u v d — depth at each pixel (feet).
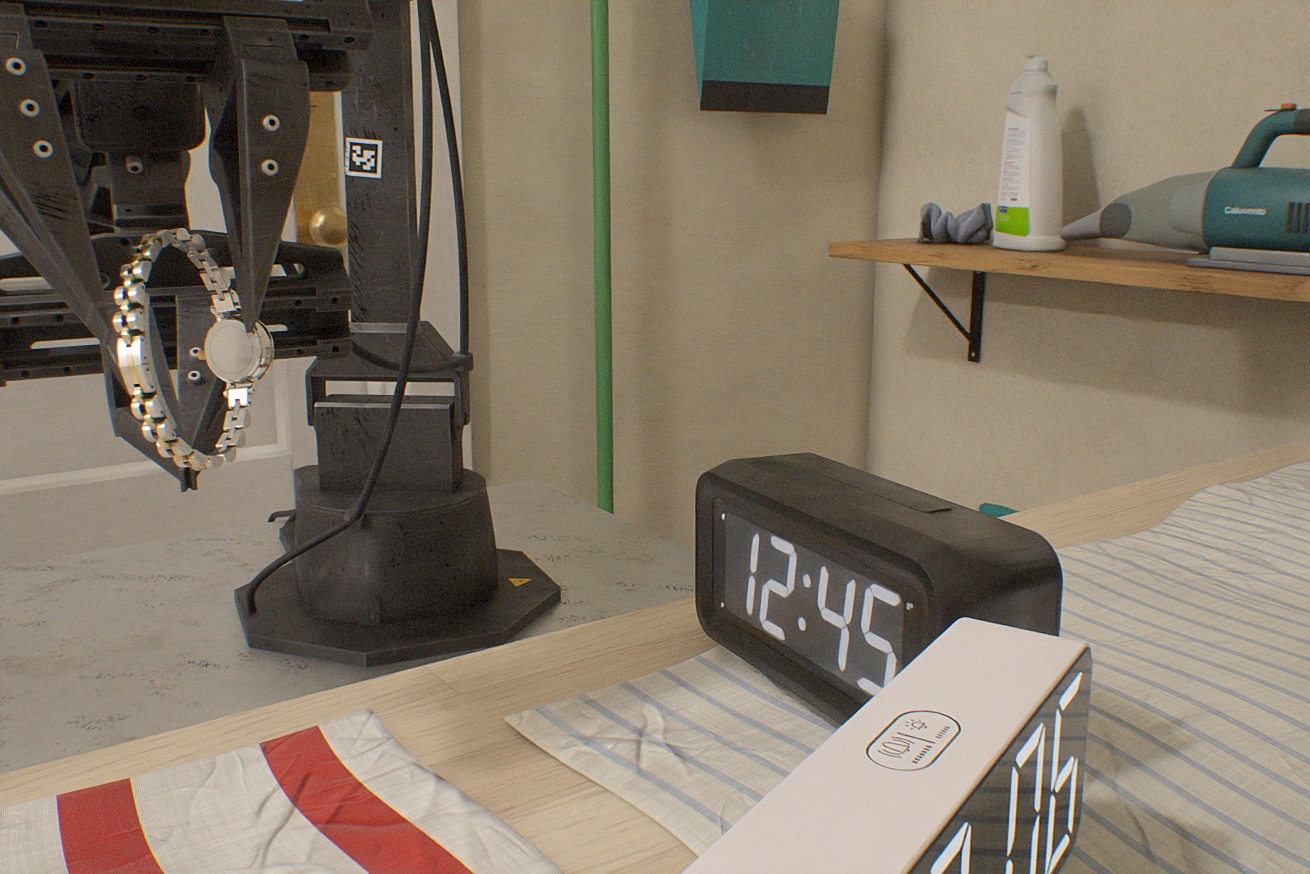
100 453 4.785
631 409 5.892
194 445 1.428
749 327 6.238
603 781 1.237
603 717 1.377
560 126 5.374
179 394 1.454
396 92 2.450
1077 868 1.093
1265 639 1.615
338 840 1.133
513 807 1.197
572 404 5.685
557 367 5.599
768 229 6.191
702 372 6.110
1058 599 1.215
